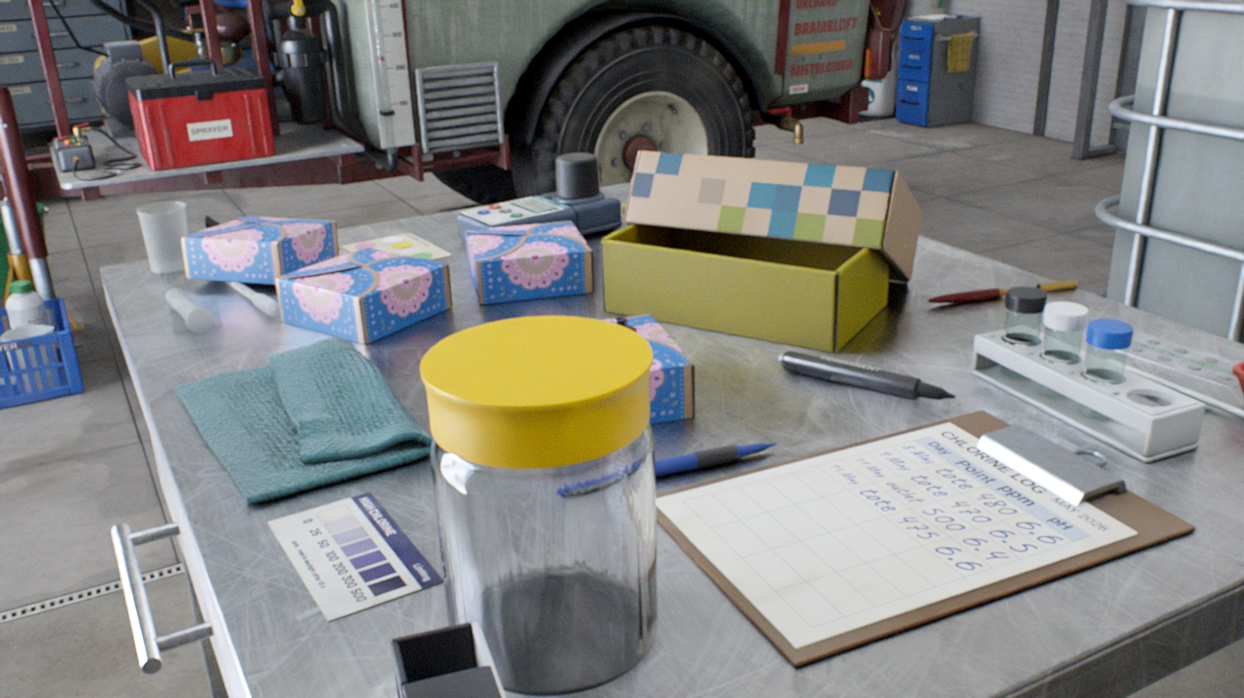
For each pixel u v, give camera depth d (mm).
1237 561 558
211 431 718
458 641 452
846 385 770
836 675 485
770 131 5613
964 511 601
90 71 4497
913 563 556
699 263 854
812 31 3487
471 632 452
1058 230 3863
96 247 4003
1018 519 592
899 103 5684
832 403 743
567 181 1124
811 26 3477
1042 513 597
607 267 900
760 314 843
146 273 1054
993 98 5548
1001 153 5003
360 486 655
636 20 3454
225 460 680
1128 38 4804
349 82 3037
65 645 1827
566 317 510
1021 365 733
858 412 729
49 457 2462
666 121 3423
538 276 948
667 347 732
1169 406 656
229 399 767
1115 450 670
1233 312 1874
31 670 1769
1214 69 1836
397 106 2897
